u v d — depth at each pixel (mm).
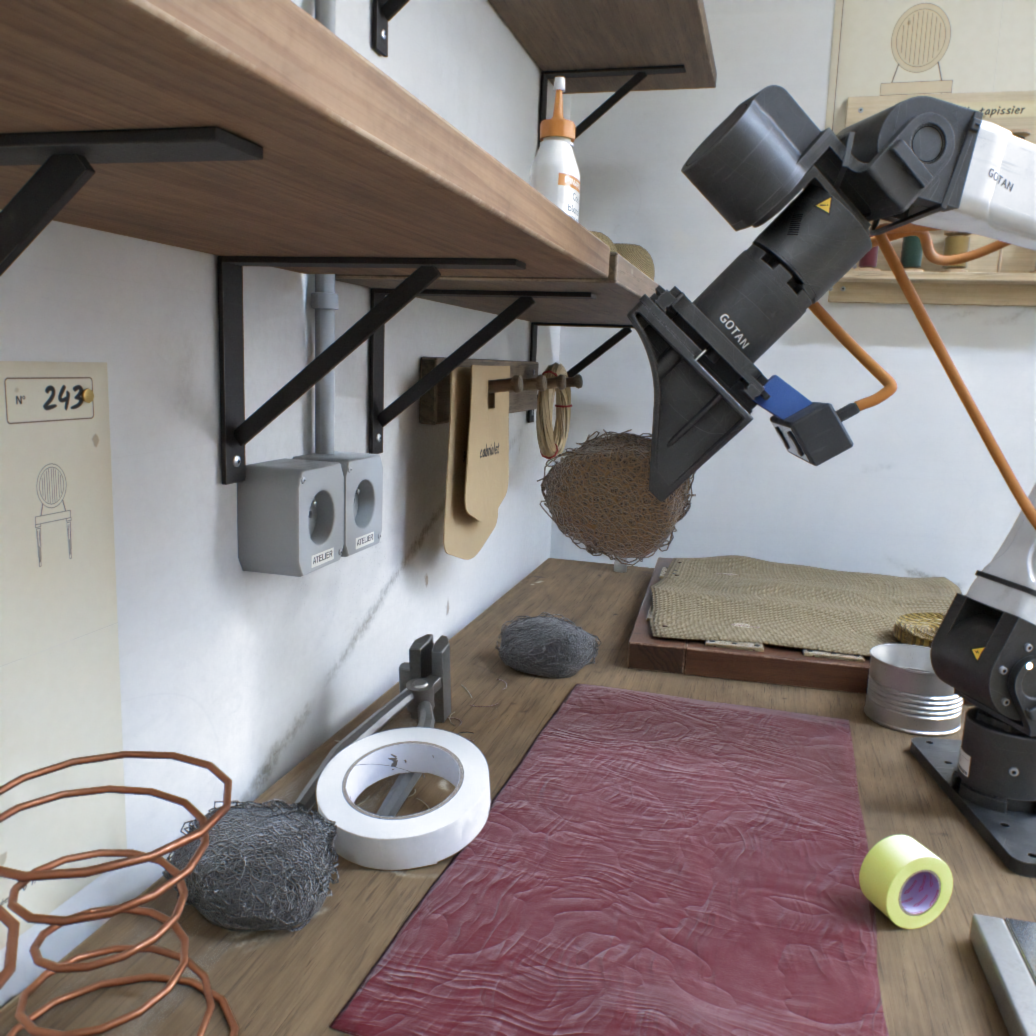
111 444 504
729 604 1078
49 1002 428
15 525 442
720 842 605
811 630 1000
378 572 875
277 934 495
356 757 627
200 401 579
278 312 660
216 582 613
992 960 472
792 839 612
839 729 807
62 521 472
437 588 1041
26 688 458
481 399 932
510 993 451
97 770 514
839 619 1038
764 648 944
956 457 1391
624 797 662
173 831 590
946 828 641
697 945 495
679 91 1414
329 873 515
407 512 934
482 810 588
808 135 541
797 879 564
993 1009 458
